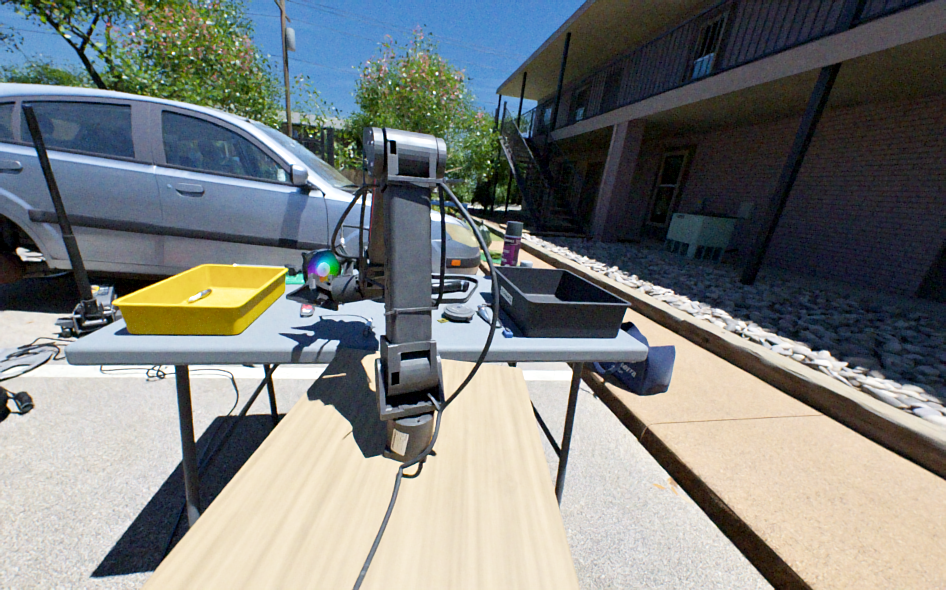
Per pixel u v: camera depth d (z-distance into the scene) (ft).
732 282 12.916
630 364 5.867
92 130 9.400
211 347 1.946
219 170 9.414
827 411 5.463
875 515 3.620
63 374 5.074
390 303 1.188
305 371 5.766
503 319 2.756
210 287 2.806
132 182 6.366
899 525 3.526
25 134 6.778
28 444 3.821
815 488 3.910
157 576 0.834
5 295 7.539
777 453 4.435
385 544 0.960
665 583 3.043
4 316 6.614
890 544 3.302
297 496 1.076
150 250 6.725
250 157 10.738
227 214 6.768
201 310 1.985
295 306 2.641
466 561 0.936
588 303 2.432
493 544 0.989
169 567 0.855
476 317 2.785
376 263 1.725
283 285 2.849
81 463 3.652
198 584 0.826
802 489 3.876
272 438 1.300
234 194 6.732
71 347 1.810
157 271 6.923
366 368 1.848
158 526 3.101
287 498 1.067
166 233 6.627
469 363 2.010
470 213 39.481
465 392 1.718
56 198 5.192
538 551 0.982
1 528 2.959
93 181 6.244
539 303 2.356
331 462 1.217
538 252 16.941
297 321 2.377
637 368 5.684
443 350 2.218
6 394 4.132
